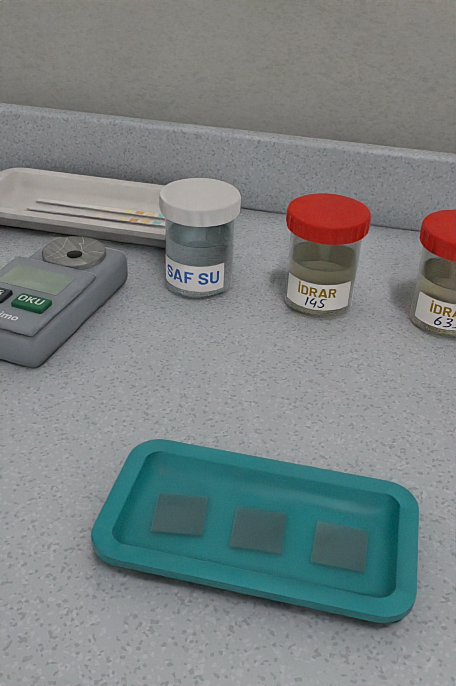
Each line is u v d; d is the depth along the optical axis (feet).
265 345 1.437
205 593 0.968
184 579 0.950
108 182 1.911
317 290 1.474
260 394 1.312
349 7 1.700
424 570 1.010
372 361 1.406
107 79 1.925
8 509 1.073
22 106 1.958
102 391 1.303
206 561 0.998
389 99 1.793
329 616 0.946
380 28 1.710
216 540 1.030
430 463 1.183
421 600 0.971
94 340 1.430
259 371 1.367
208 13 1.777
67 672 0.871
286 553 1.016
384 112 1.813
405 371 1.383
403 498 1.065
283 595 0.923
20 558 1.003
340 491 1.085
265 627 0.930
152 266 1.677
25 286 1.406
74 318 1.417
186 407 1.275
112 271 1.525
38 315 1.328
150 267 1.673
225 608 0.950
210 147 1.867
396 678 0.880
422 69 1.738
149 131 1.880
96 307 1.494
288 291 1.527
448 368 1.396
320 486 1.089
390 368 1.389
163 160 1.916
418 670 0.889
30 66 1.952
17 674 0.867
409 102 1.786
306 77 1.808
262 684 0.868
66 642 0.903
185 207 1.437
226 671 0.879
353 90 1.800
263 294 1.593
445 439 1.231
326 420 1.260
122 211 1.872
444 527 1.075
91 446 1.187
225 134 1.843
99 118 1.901
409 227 1.866
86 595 0.959
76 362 1.370
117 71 1.907
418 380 1.362
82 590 0.965
